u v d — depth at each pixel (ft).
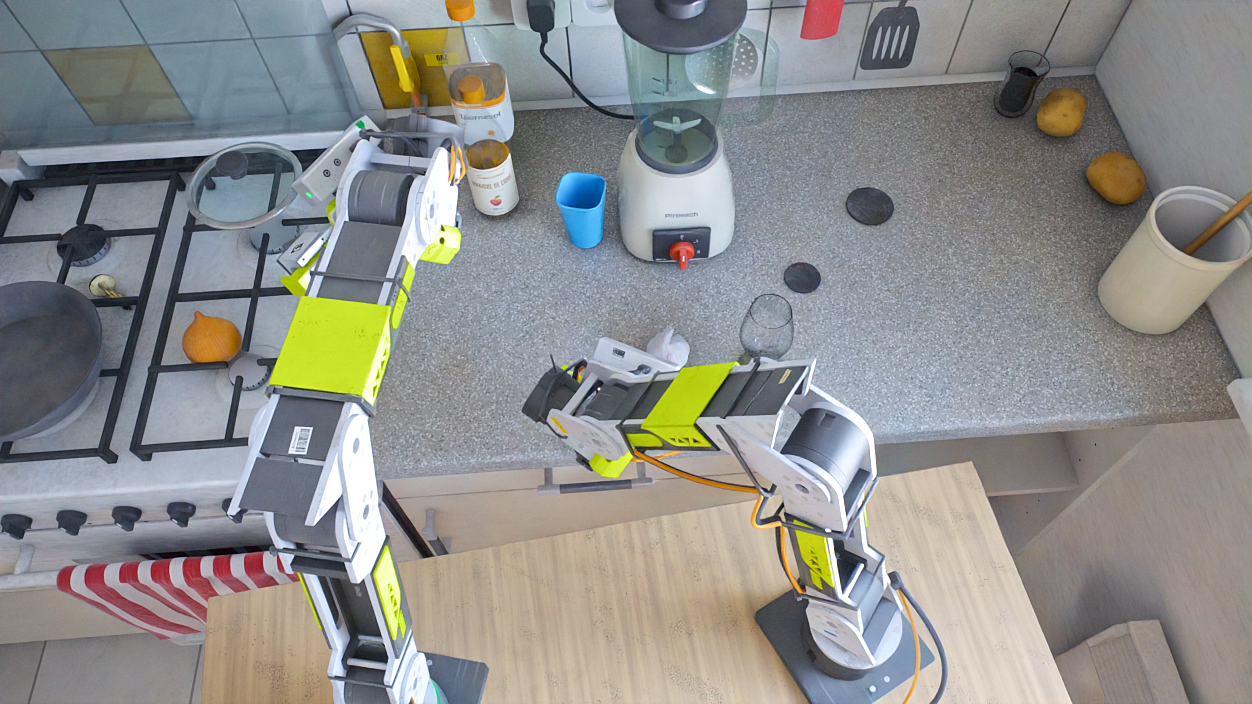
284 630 3.281
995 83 4.715
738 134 4.553
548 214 4.298
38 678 6.059
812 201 4.316
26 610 5.283
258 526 4.188
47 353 3.904
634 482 3.960
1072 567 5.363
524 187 4.389
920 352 3.867
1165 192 3.626
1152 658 4.294
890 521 3.463
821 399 2.242
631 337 3.928
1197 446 4.115
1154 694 4.219
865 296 4.023
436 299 4.049
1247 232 3.564
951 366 3.828
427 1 4.081
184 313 4.179
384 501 4.266
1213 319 3.930
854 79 4.673
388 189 2.318
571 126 4.599
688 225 3.911
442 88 4.524
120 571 4.070
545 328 3.959
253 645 3.255
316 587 2.402
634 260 4.147
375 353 2.118
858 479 2.325
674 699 3.136
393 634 2.496
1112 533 4.891
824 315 3.973
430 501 4.300
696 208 3.857
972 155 4.454
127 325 4.149
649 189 3.823
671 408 2.435
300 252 2.687
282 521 2.110
